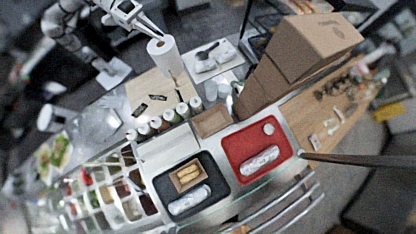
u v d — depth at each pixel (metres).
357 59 0.728
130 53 1.745
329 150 0.542
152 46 0.460
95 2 0.218
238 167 0.530
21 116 1.001
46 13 0.188
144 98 0.618
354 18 0.371
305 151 0.545
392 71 0.990
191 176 0.496
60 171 0.503
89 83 1.621
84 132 0.572
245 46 0.635
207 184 0.513
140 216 0.574
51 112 0.787
